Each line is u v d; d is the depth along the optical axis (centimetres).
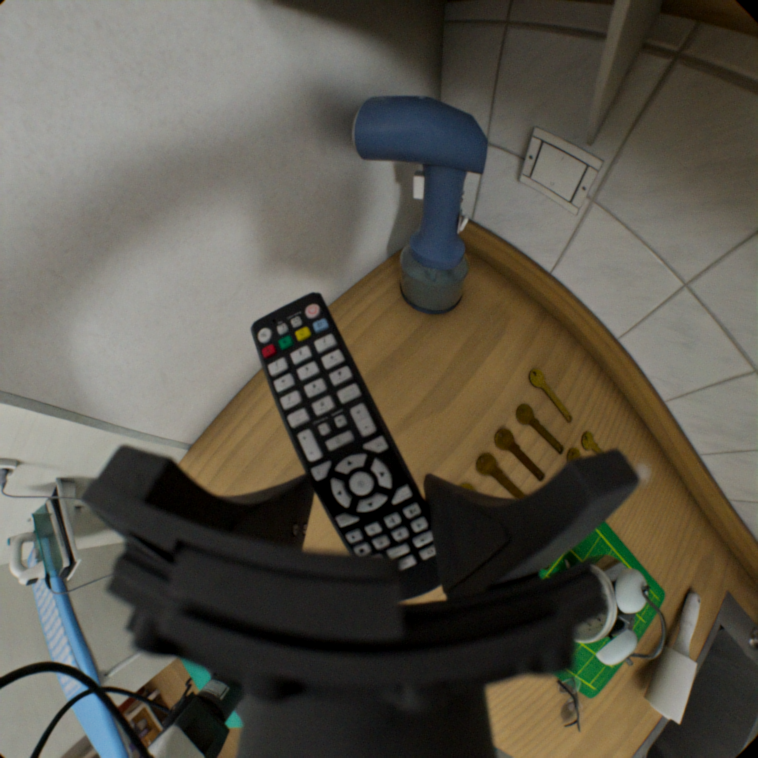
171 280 16.7
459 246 26.4
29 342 7.1
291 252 25.8
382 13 6.7
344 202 25.2
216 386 30.8
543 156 16.0
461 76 13.4
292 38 6.5
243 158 13.4
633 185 10.7
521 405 30.6
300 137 14.9
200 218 14.9
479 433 30.4
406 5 6.4
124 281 12.7
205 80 6.2
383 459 13.2
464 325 35.2
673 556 16.4
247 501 6.9
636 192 10.9
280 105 11.0
